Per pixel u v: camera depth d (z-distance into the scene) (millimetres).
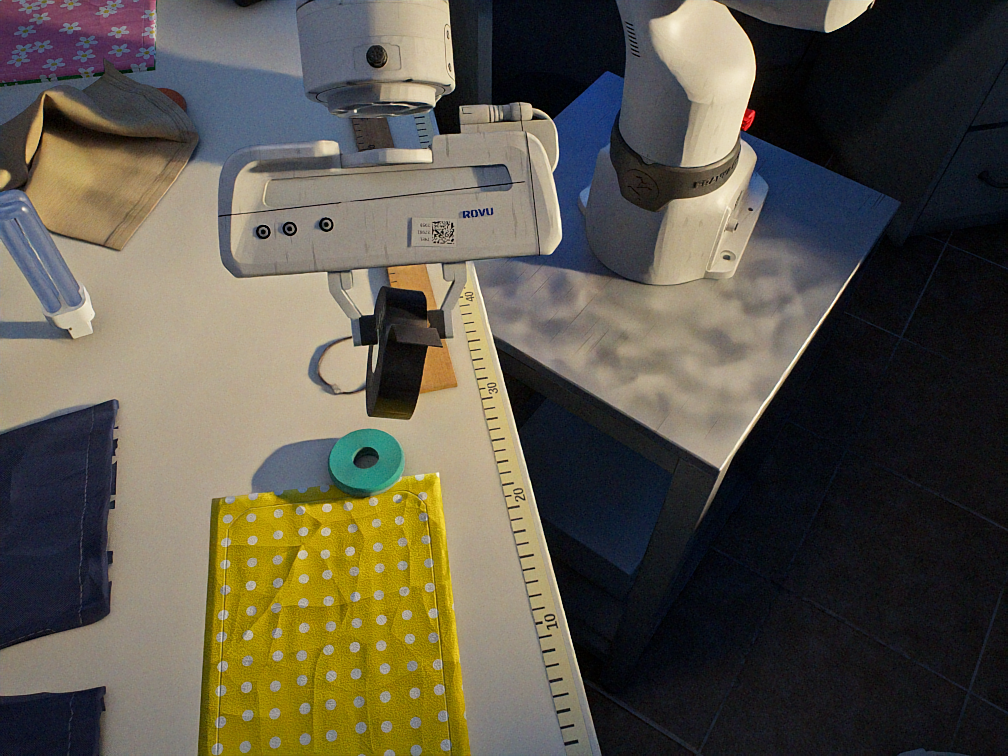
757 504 1552
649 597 1027
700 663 1387
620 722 1332
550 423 1345
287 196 502
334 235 506
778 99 2218
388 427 689
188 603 603
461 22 1415
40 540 617
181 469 664
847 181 980
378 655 582
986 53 1564
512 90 1832
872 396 1692
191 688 570
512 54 1984
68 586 601
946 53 1665
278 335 740
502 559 627
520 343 838
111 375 712
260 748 547
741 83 728
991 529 1533
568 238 920
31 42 958
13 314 747
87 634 589
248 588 607
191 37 981
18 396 699
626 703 1349
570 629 1275
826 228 937
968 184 1798
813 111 2164
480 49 1301
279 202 502
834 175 986
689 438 780
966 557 1501
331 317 752
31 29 972
